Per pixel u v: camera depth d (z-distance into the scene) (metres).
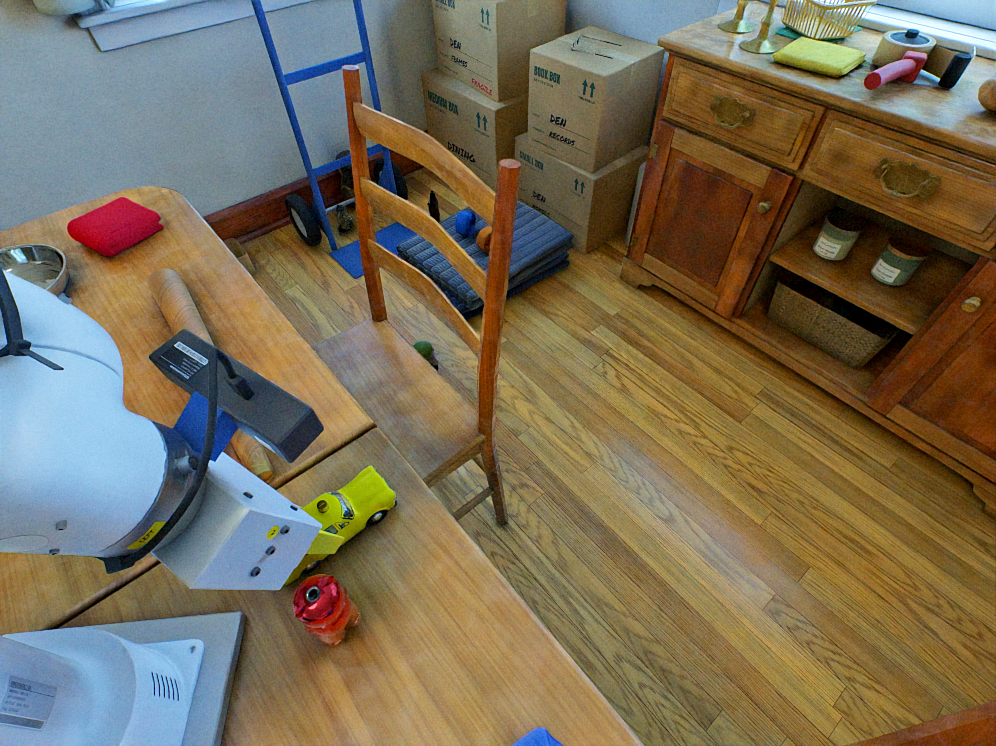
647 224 1.651
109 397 0.262
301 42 1.829
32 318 0.241
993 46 1.158
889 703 1.055
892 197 1.097
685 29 1.321
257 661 0.448
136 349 0.684
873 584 1.202
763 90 1.194
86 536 0.250
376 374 1.047
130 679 0.362
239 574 0.321
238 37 1.701
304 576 0.494
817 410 1.514
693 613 1.171
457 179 0.705
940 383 1.215
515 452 1.445
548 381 1.603
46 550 0.246
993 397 1.145
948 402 1.223
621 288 1.868
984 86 0.977
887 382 1.309
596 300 1.831
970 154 0.969
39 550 0.243
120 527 0.262
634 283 1.853
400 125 0.766
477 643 0.454
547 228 1.895
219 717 0.412
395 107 2.202
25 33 1.391
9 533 0.221
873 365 1.463
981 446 1.220
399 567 0.497
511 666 0.442
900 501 1.330
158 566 0.503
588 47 1.683
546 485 1.379
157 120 1.692
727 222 1.431
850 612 1.165
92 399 0.250
